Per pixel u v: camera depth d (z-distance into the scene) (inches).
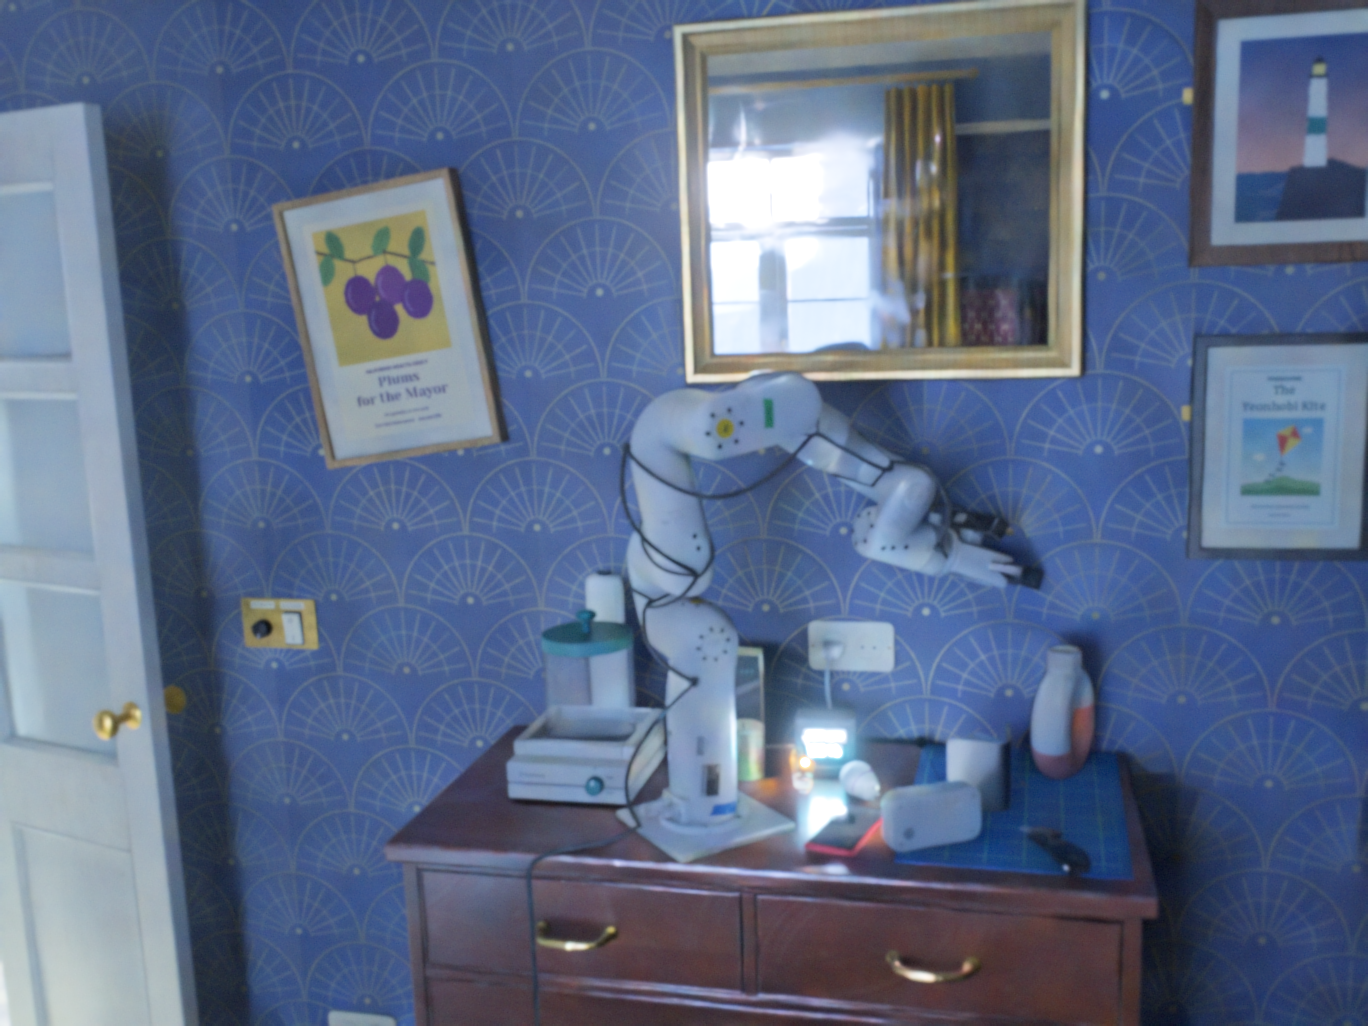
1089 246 80.10
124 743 92.52
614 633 81.33
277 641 97.57
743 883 69.80
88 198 85.05
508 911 74.33
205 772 101.24
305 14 88.87
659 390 87.80
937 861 69.50
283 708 98.67
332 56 88.95
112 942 97.32
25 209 88.90
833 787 80.09
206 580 98.26
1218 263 77.76
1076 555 83.47
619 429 88.91
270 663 98.25
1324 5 74.38
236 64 90.62
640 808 73.99
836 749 81.04
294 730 98.78
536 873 73.41
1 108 95.33
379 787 97.97
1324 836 83.00
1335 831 82.79
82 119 84.10
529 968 74.66
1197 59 76.15
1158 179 78.57
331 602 96.19
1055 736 77.71
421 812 78.53
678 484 70.22
